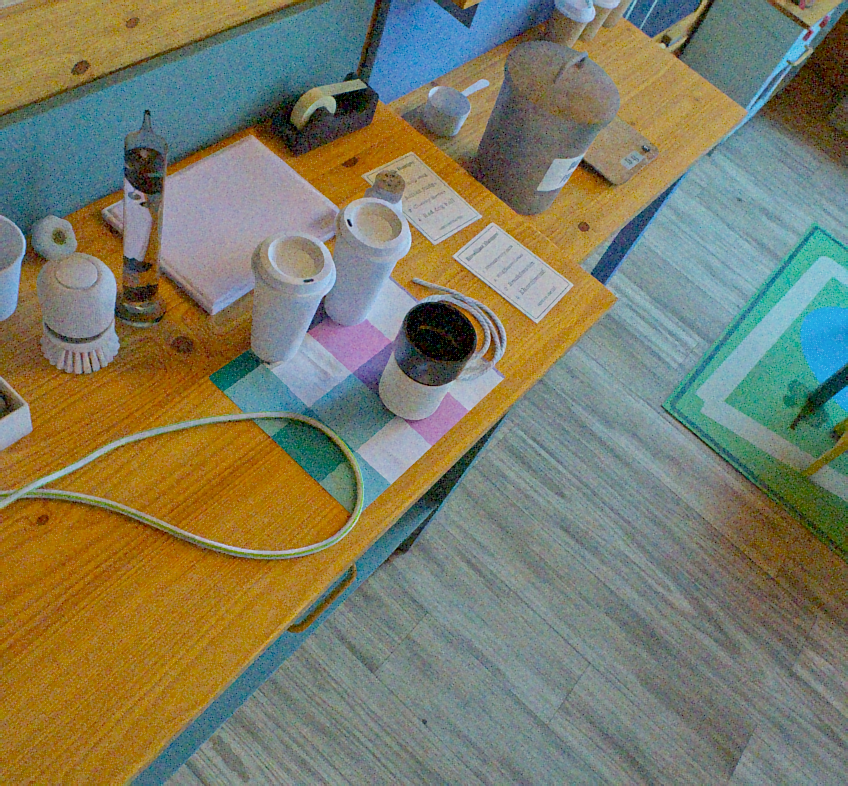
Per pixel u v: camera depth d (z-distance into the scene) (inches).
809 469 92.63
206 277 38.95
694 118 67.11
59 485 32.22
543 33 67.24
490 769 66.55
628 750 70.74
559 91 48.18
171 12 36.42
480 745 67.33
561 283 46.42
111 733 28.25
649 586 80.04
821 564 87.72
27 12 30.80
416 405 37.21
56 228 36.83
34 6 30.96
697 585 81.72
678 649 77.32
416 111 57.18
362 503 35.30
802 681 79.42
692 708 74.56
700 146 65.20
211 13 38.41
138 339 36.68
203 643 30.68
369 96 46.94
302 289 33.21
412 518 64.75
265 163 44.02
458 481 63.40
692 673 76.42
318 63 46.55
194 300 38.65
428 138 56.03
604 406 90.56
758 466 92.25
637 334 98.05
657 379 95.09
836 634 83.49
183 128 41.23
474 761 66.52
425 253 44.64
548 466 84.08
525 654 72.62
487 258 45.75
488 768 66.55
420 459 37.66
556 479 83.52
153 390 35.57
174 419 35.14
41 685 28.40
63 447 33.08
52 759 27.35
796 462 94.28
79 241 38.52
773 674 78.89
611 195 58.58
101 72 35.68
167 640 30.37
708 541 84.98
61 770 27.26
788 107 137.05
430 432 38.56
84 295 31.64
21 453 32.45
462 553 76.04
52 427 33.38
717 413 94.74
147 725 28.70
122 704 28.82
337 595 36.32
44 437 33.07
